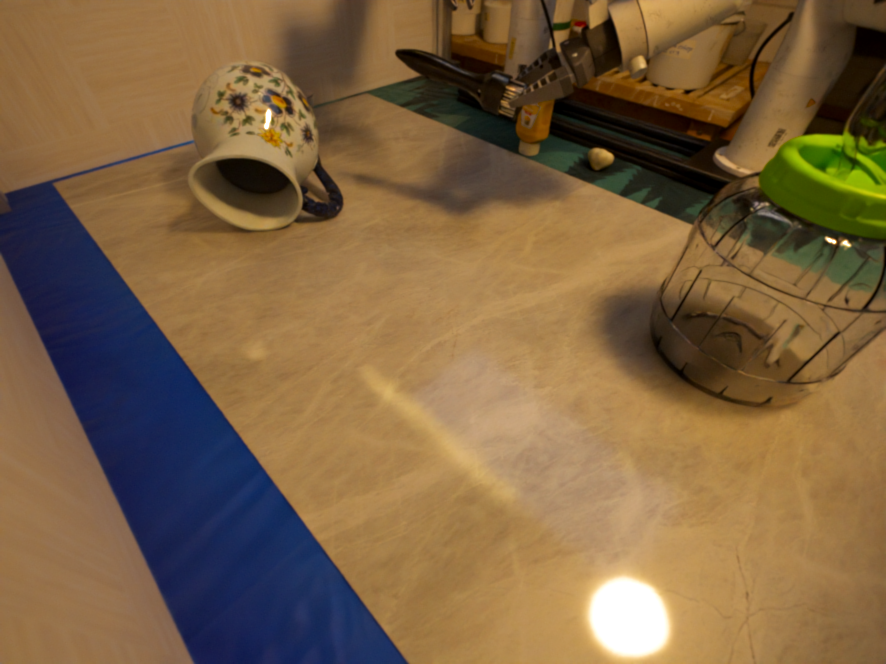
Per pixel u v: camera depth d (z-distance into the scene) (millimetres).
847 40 609
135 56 762
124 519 361
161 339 507
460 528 361
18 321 465
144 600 292
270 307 544
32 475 263
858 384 473
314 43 969
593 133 877
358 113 1009
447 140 910
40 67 686
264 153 571
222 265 602
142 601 288
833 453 414
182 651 294
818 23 601
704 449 415
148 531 357
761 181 369
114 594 259
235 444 414
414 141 904
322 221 685
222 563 341
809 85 635
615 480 392
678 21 462
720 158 768
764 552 351
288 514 369
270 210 670
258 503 375
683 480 393
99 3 695
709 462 406
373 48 1077
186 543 351
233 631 310
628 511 373
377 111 1020
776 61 656
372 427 426
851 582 337
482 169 819
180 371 474
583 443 418
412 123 972
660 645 307
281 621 315
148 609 289
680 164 786
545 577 336
